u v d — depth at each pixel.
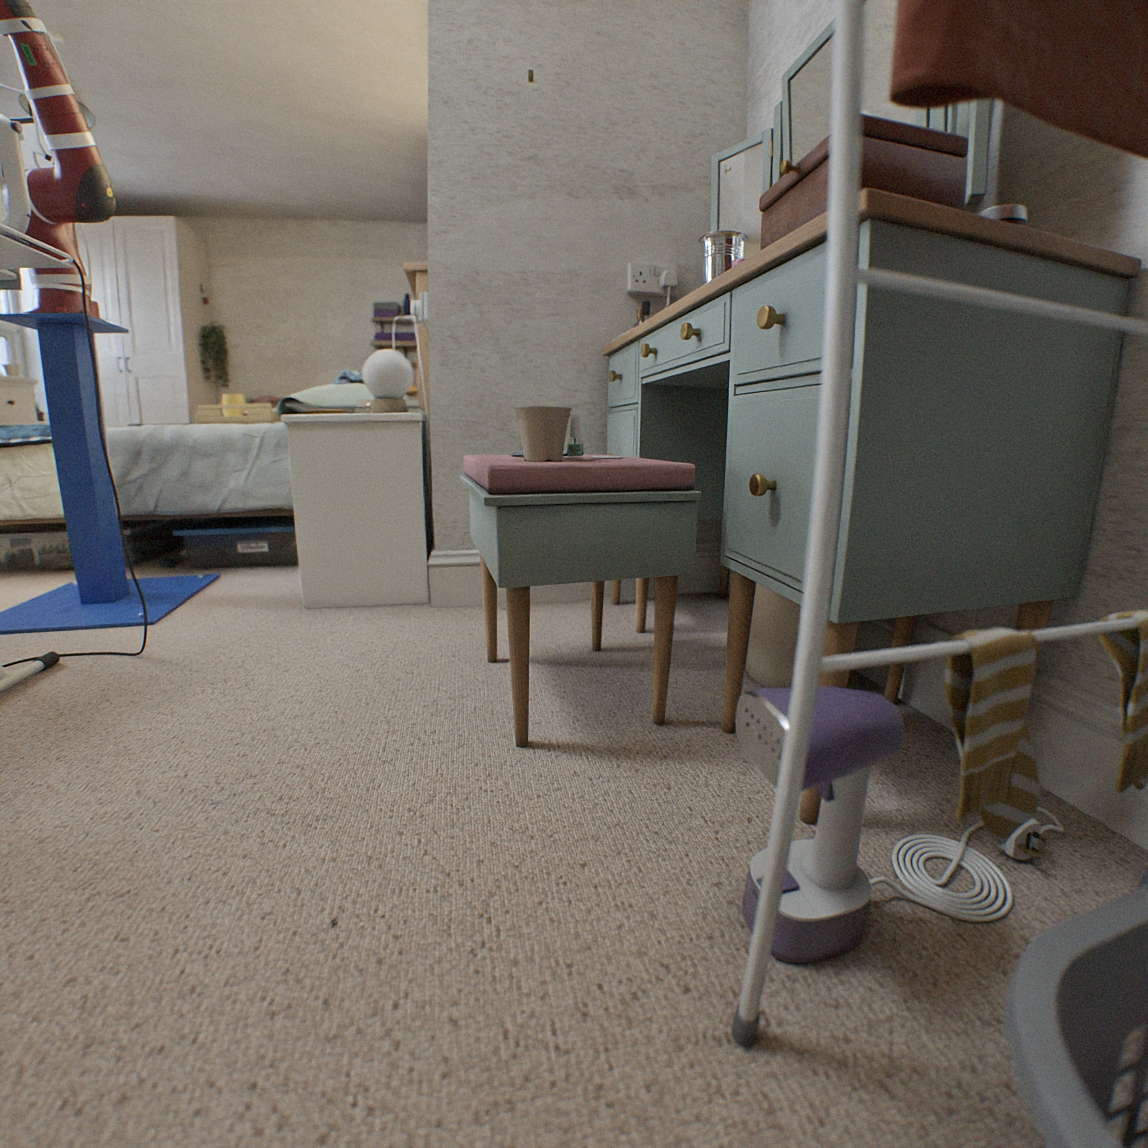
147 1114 0.323
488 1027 0.409
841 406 0.285
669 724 0.924
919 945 0.475
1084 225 0.627
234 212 4.207
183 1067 0.356
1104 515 0.635
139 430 1.744
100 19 2.028
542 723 0.925
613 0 1.299
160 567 1.932
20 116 2.629
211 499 1.798
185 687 0.994
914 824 0.649
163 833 0.605
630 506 0.791
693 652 1.244
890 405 0.532
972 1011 0.406
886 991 0.431
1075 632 0.374
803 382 0.622
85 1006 0.392
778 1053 0.385
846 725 0.421
